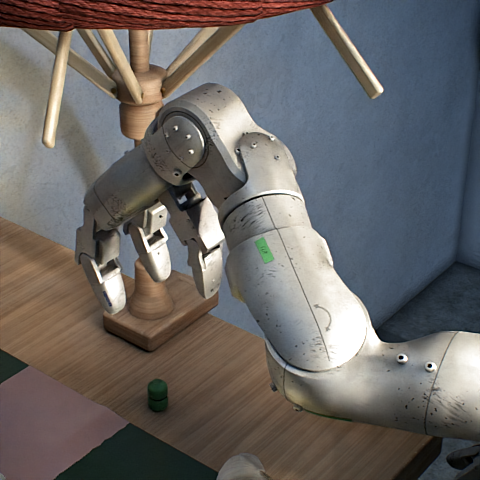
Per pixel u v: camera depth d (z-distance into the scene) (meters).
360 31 2.045
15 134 1.410
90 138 1.530
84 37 0.979
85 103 1.498
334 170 2.141
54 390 1.009
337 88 2.045
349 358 0.633
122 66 0.867
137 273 1.061
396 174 2.376
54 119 0.722
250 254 0.670
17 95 1.390
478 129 2.631
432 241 2.667
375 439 0.951
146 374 1.032
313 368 0.632
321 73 1.981
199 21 0.720
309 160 2.049
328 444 0.945
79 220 1.569
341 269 2.310
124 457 0.928
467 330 2.561
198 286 0.809
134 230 0.871
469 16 2.416
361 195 2.272
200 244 0.783
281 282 0.655
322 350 0.632
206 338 1.084
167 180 0.753
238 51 1.750
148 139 0.750
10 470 0.909
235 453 0.934
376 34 2.099
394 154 2.336
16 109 1.397
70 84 1.462
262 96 1.849
